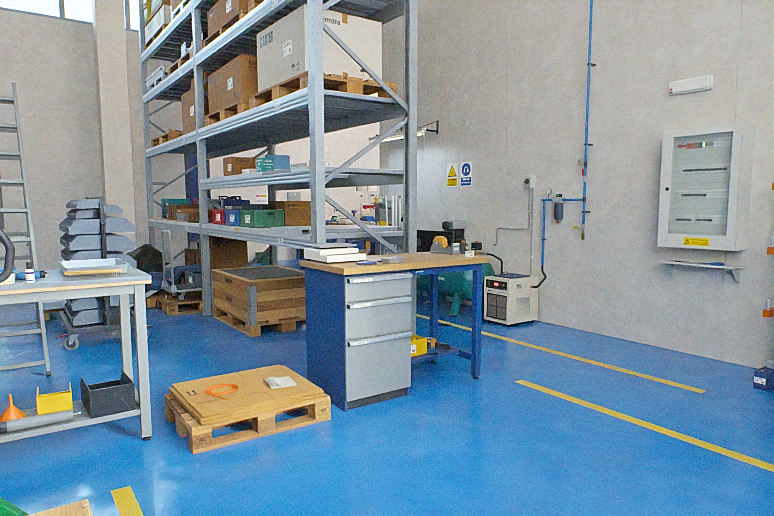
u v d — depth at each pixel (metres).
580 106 5.400
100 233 4.778
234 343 5.034
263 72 4.688
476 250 6.184
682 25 4.555
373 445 2.904
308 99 3.871
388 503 2.341
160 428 3.125
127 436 3.018
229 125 5.233
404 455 2.788
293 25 4.189
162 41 7.127
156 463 2.703
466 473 2.601
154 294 6.897
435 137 7.227
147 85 8.158
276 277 5.478
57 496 2.398
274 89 4.465
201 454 2.800
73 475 2.584
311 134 3.876
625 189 5.063
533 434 3.041
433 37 7.136
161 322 5.931
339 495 2.405
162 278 6.910
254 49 5.734
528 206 5.984
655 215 4.845
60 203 9.912
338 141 13.078
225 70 5.470
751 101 4.173
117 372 4.167
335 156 13.067
